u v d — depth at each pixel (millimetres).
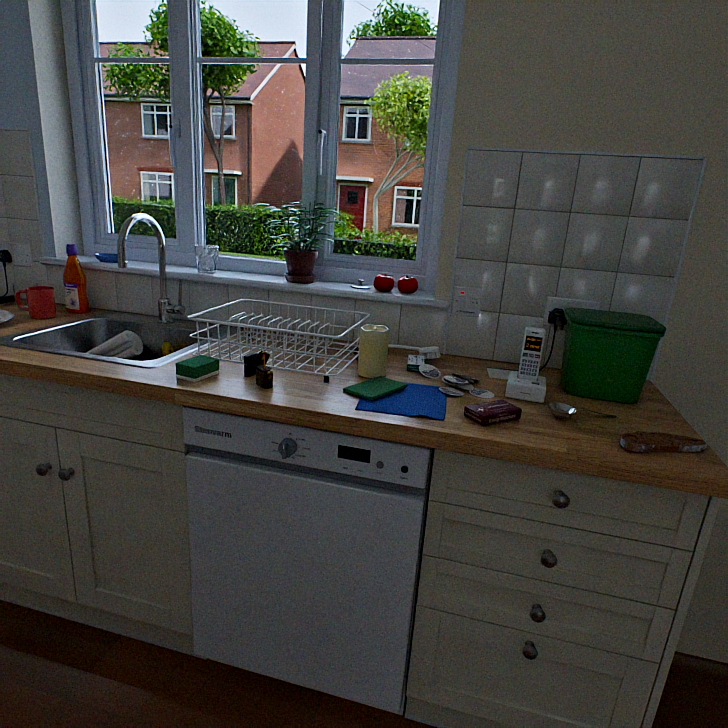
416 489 1139
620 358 1242
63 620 1640
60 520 1441
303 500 1196
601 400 1287
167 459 1286
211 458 1241
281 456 1173
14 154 1798
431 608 1213
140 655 1536
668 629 1074
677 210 1344
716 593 1601
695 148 1303
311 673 1337
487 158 1424
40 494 1444
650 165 1332
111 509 1391
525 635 1165
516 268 1483
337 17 1569
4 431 1402
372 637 1255
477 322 1553
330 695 1452
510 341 1544
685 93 1277
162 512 1348
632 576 1071
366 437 1114
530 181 1412
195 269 1824
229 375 1280
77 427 1332
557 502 1026
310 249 1726
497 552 1134
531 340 1249
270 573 1280
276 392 1188
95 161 1896
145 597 1451
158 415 1265
